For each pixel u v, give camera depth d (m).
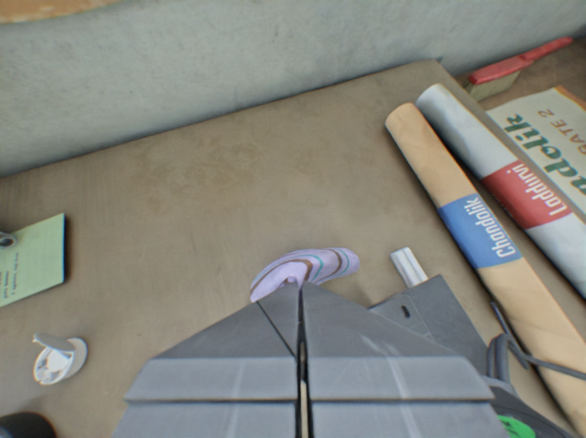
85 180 0.317
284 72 0.358
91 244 0.280
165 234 0.286
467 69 0.538
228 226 0.290
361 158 0.333
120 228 0.289
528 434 0.098
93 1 0.203
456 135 0.311
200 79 0.317
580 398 0.192
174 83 0.308
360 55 0.383
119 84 0.284
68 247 0.279
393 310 0.218
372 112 0.369
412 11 0.346
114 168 0.325
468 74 0.524
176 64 0.288
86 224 0.291
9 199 0.305
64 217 0.294
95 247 0.279
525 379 0.227
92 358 0.233
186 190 0.311
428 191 0.293
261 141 0.345
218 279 0.264
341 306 0.061
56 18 0.213
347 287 0.261
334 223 0.292
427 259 0.274
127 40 0.247
